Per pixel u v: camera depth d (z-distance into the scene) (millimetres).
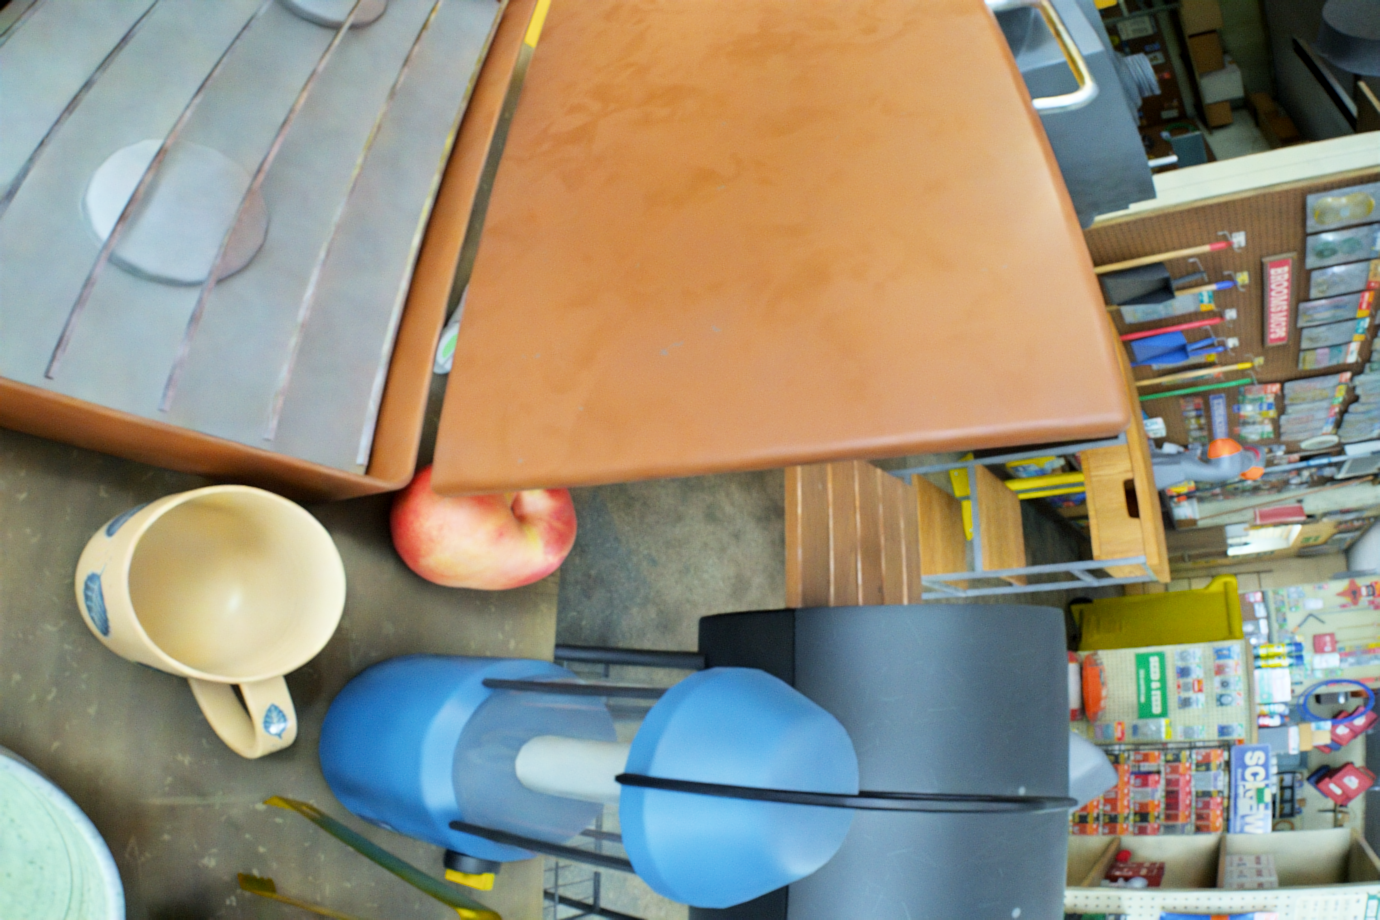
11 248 227
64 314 243
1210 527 6083
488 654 433
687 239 326
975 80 297
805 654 703
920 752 636
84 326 249
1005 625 694
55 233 241
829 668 687
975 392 248
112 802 249
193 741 287
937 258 273
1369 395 3447
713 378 293
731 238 316
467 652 422
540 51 448
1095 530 2221
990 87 292
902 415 256
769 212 313
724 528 2095
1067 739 714
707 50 377
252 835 293
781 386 280
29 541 254
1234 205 2086
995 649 682
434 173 412
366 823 341
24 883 189
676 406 295
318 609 287
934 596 2916
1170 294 2542
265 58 327
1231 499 5960
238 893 276
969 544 3853
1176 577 8946
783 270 299
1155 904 1374
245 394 303
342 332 348
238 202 299
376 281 369
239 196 299
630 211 348
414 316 382
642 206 346
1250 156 2031
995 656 679
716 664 779
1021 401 241
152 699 279
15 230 228
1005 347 250
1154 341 2941
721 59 369
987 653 678
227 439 293
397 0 404
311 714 337
